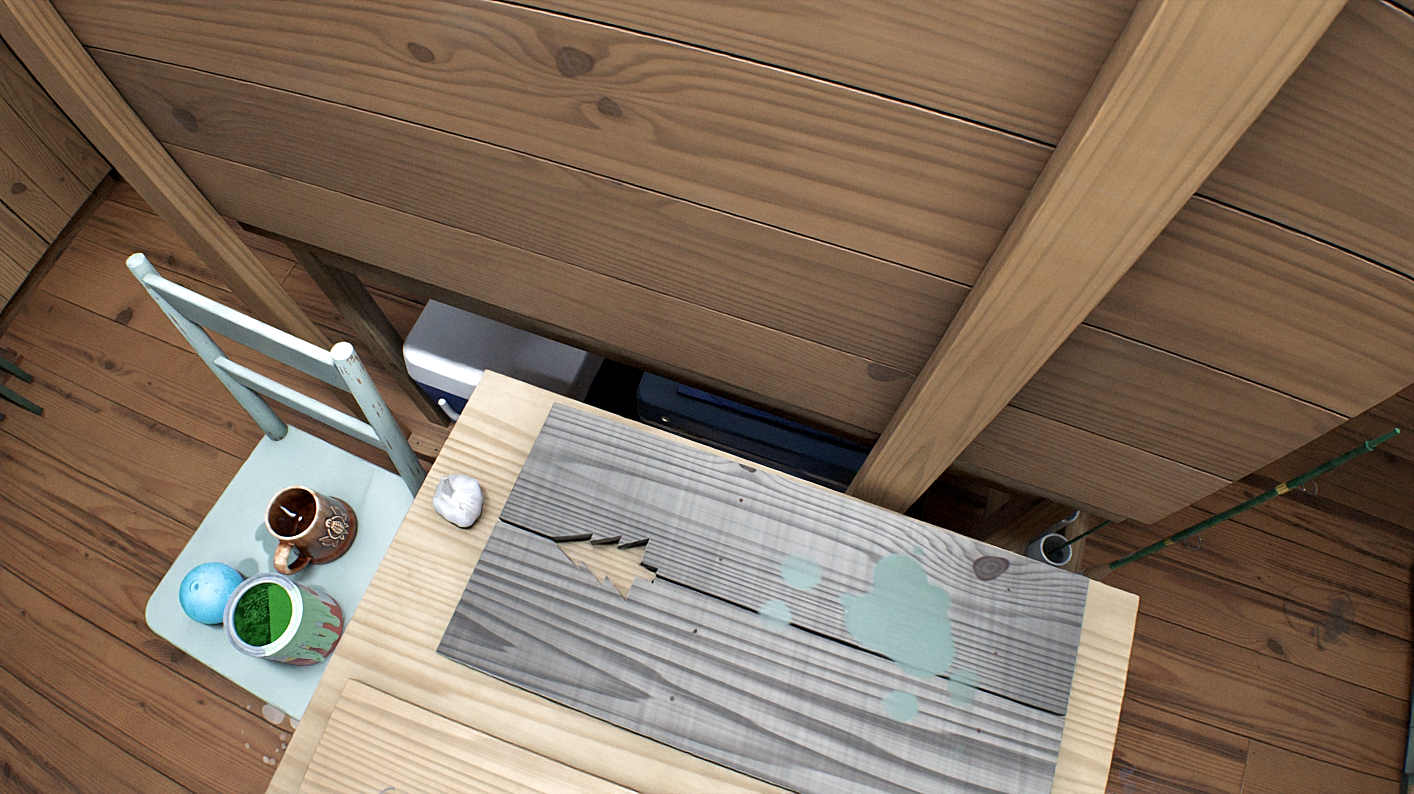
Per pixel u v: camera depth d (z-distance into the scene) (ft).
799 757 2.317
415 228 2.482
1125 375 1.802
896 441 2.298
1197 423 1.855
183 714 4.600
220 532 3.607
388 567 2.677
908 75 1.289
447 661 2.544
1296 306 1.385
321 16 1.678
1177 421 1.882
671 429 4.562
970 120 1.333
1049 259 1.379
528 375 4.261
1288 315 1.415
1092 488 2.376
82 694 4.626
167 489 5.242
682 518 2.635
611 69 1.533
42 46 1.987
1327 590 4.919
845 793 2.272
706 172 1.716
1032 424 2.169
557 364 4.290
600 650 2.452
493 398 2.954
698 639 2.466
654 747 2.434
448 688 2.507
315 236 2.837
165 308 2.865
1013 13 1.110
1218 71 0.930
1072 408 2.018
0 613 4.832
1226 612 4.874
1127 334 1.668
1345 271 1.260
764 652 2.449
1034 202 1.332
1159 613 4.882
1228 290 1.428
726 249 1.954
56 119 5.488
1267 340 1.500
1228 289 1.425
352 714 2.409
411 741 2.377
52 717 4.551
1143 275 1.490
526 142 1.855
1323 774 4.403
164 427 5.446
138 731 4.544
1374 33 0.881
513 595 2.525
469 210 2.251
